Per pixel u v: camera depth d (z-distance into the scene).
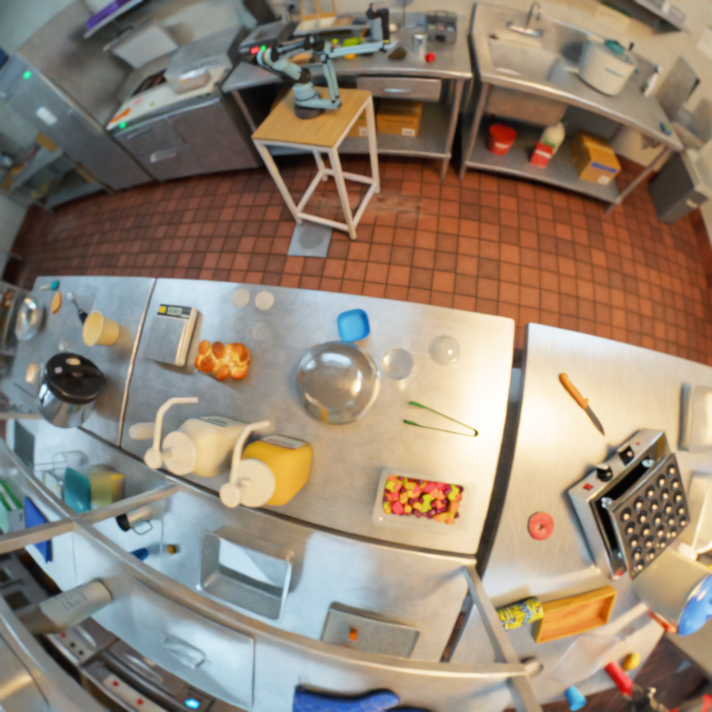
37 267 2.705
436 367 0.808
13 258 2.980
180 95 1.287
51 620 0.250
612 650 0.502
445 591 0.692
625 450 0.602
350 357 0.735
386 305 0.860
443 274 1.761
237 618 0.383
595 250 1.607
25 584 1.124
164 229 2.238
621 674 0.394
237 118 1.551
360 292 1.829
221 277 2.027
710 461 0.560
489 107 1.219
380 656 0.347
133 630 0.393
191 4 0.959
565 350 0.749
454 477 0.750
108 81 1.268
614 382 0.703
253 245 2.026
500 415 0.756
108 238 2.400
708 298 1.347
